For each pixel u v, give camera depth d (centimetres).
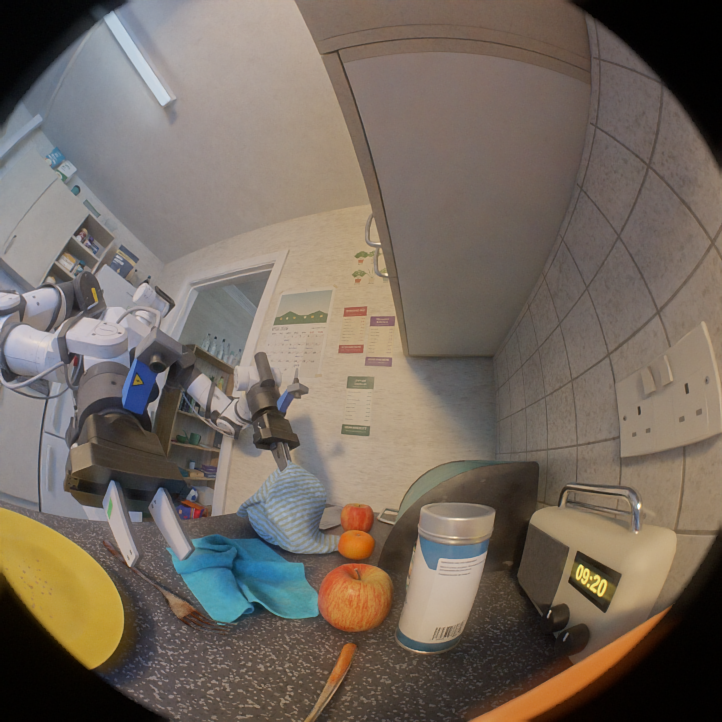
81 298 29.5
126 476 10.9
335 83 15.1
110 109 38.6
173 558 15.1
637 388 11.4
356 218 127.0
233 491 79.0
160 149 83.6
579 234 20.5
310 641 9.7
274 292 117.6
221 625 8.3
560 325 29.7
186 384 68.4
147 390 17.5
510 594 14.0
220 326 284.3
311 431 82.1
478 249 35.0
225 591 12.9
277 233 143.4
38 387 52.0
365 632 11.6
